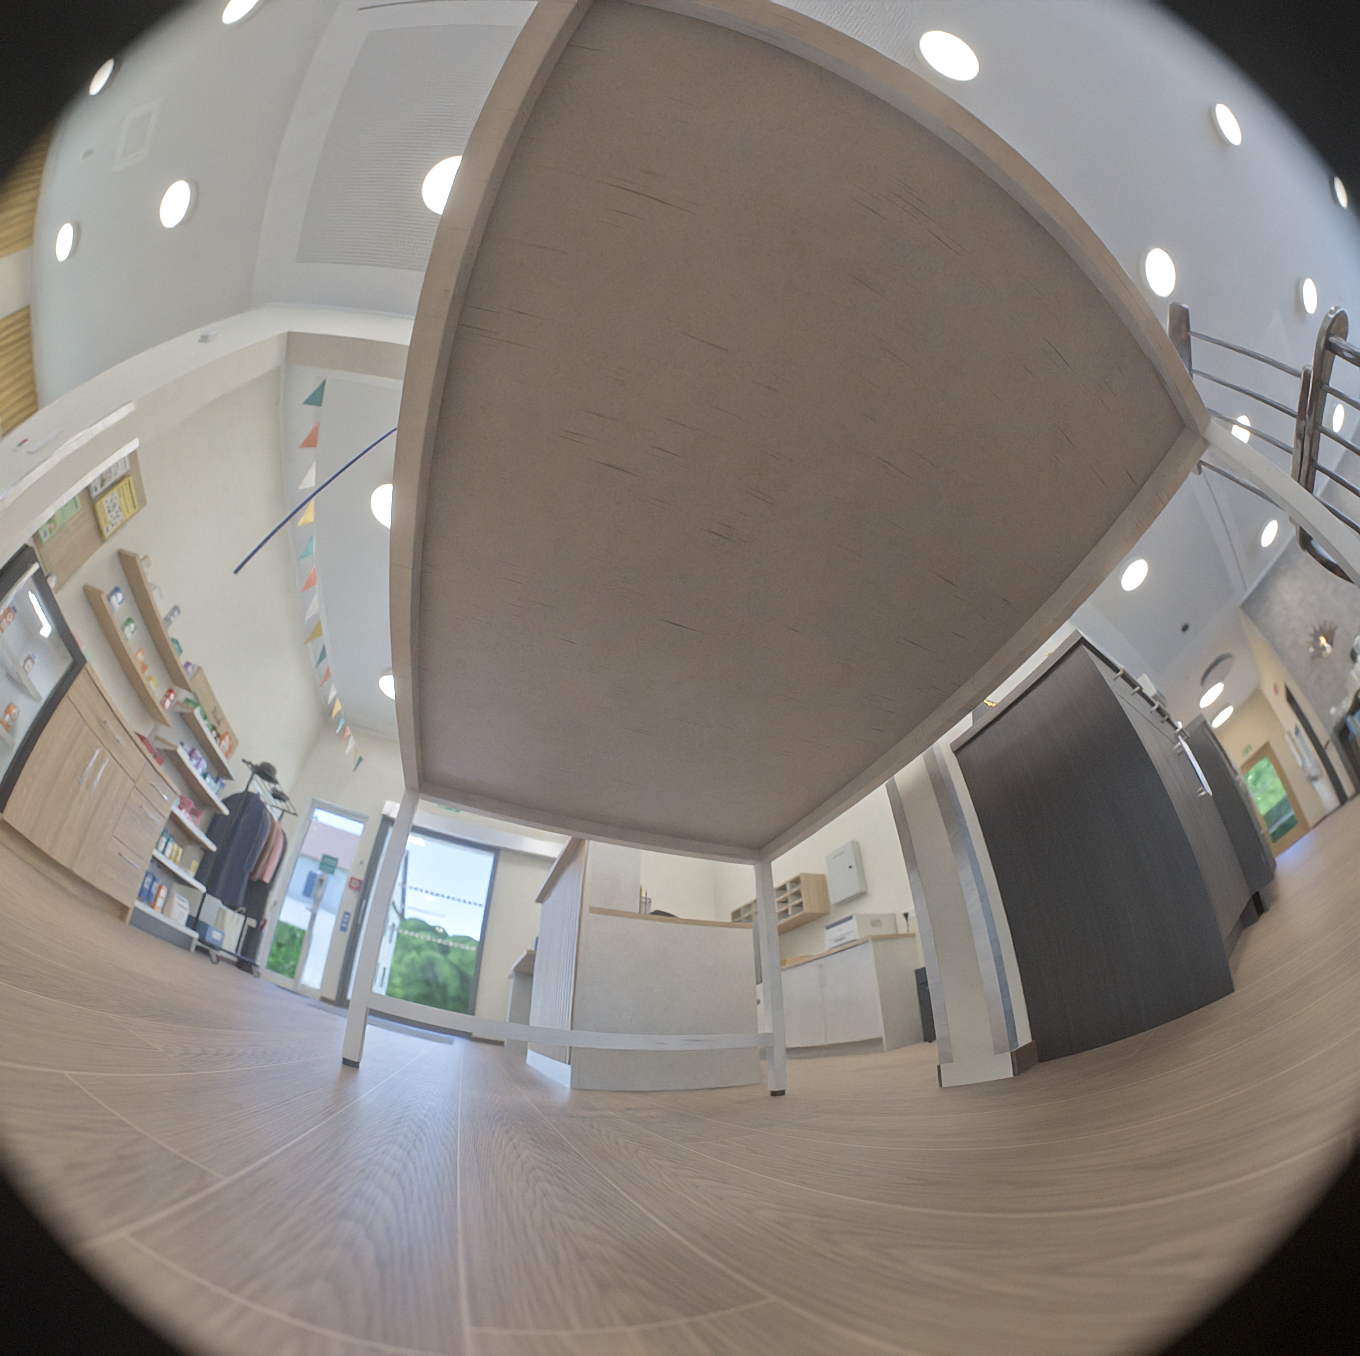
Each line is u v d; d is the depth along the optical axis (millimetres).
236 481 2200
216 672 2559
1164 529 2899
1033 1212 117
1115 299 339
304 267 1680
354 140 1104
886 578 801
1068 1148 188
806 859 4271
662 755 1207
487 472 660
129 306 1225
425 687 1024
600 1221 242
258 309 1688
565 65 222
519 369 546
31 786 608
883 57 169
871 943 2628
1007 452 598
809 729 1128
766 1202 285
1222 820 947
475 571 796
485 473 661
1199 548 2944
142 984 443
